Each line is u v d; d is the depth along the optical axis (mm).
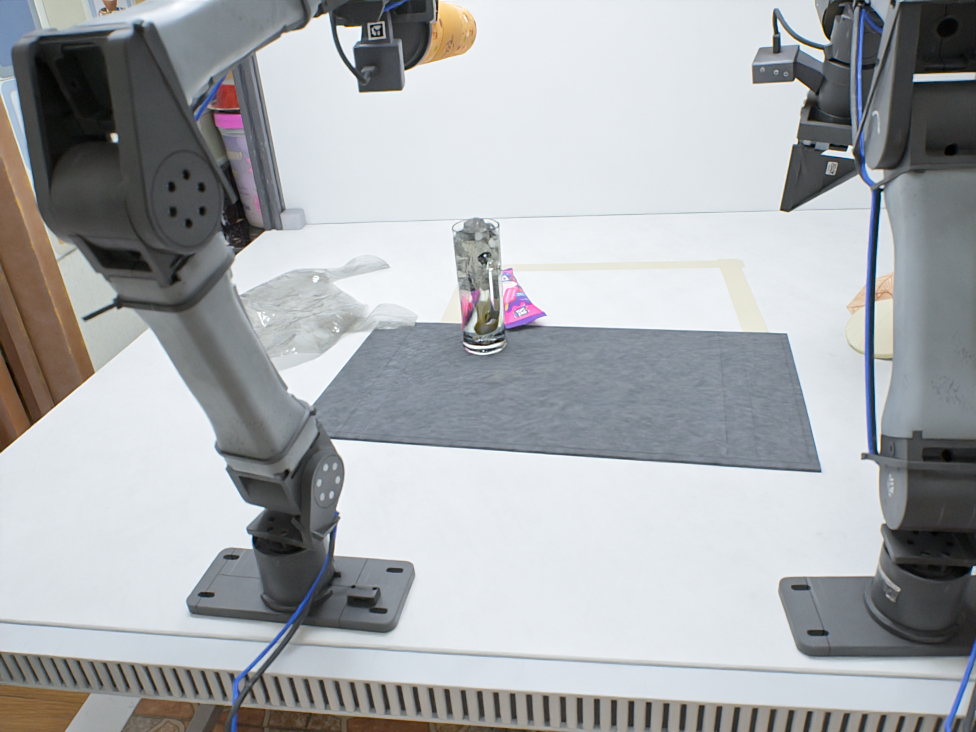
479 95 1481
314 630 633
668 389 925
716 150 1468
